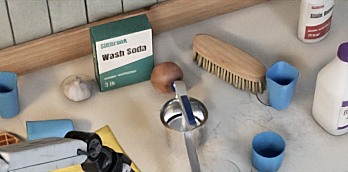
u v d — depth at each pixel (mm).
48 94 2092
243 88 2088
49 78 2125
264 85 2086
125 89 2100
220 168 1949
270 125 2027
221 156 1970
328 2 2105
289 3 2288
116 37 1978
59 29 2099
